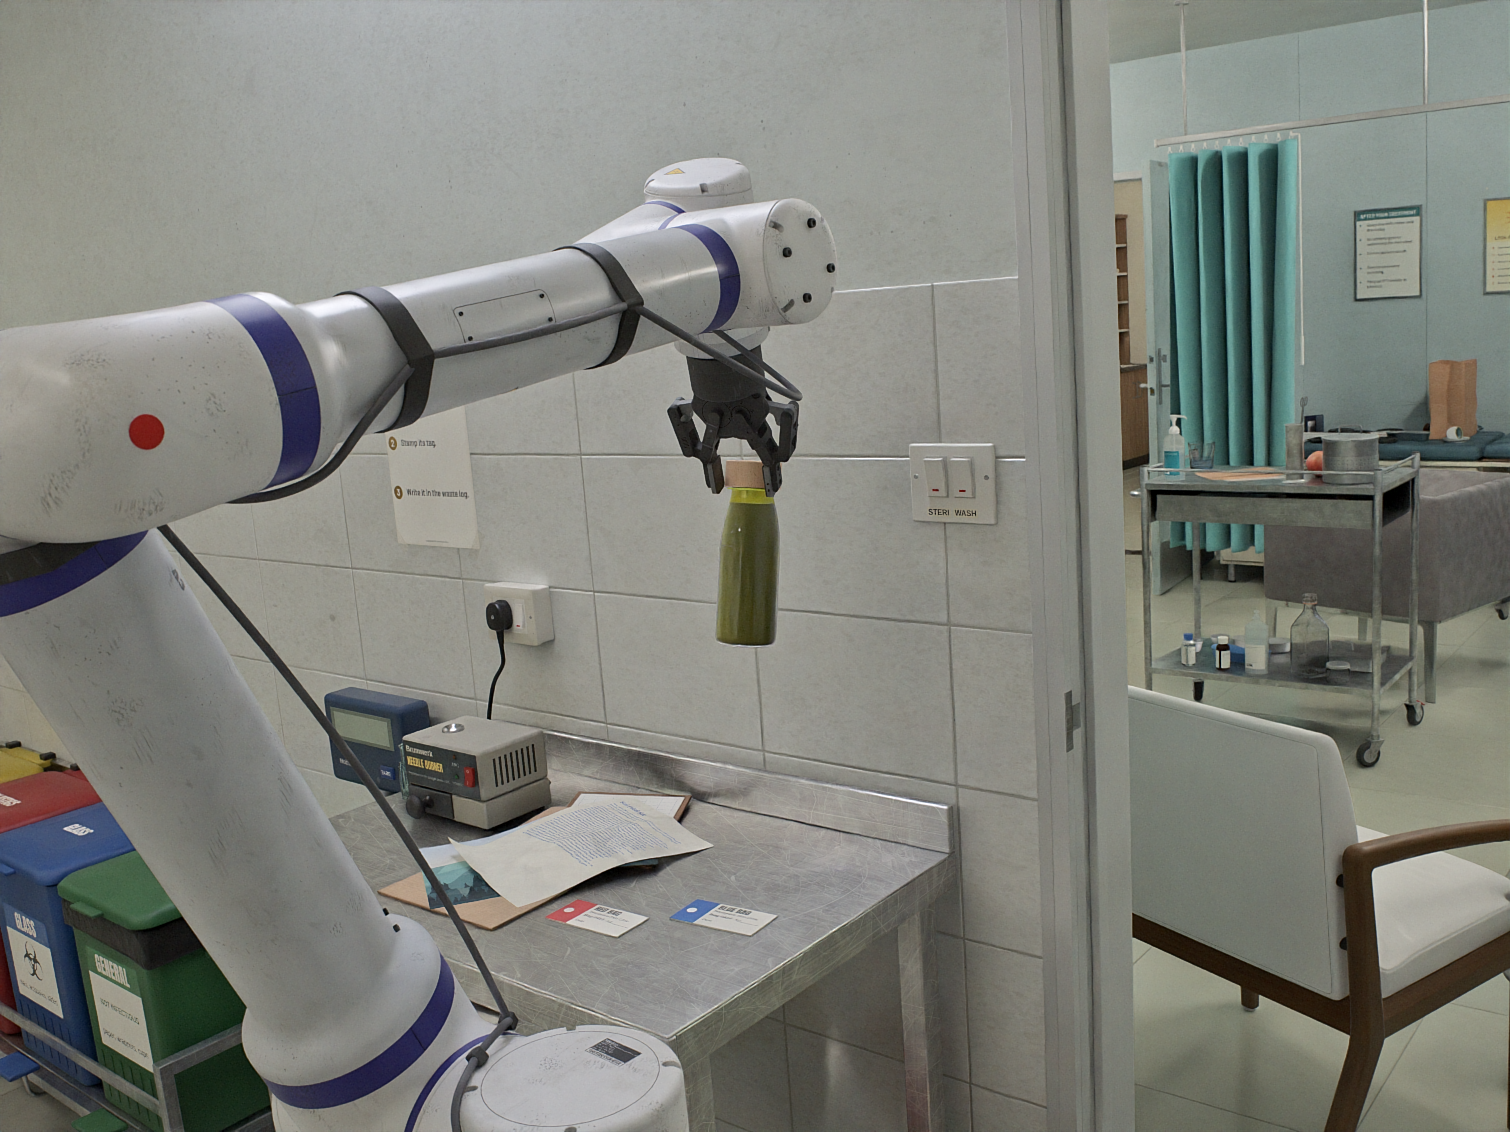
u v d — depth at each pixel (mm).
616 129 1832
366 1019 980
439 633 2271
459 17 1981
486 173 2005
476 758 1841
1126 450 11538
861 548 1701
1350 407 6974
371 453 2299
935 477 1603
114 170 2672
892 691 1712
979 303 1536
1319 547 4997
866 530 1692
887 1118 1850
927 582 1650
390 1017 984
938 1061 1709
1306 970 2105
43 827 2785
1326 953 2062
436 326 854
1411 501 4395
